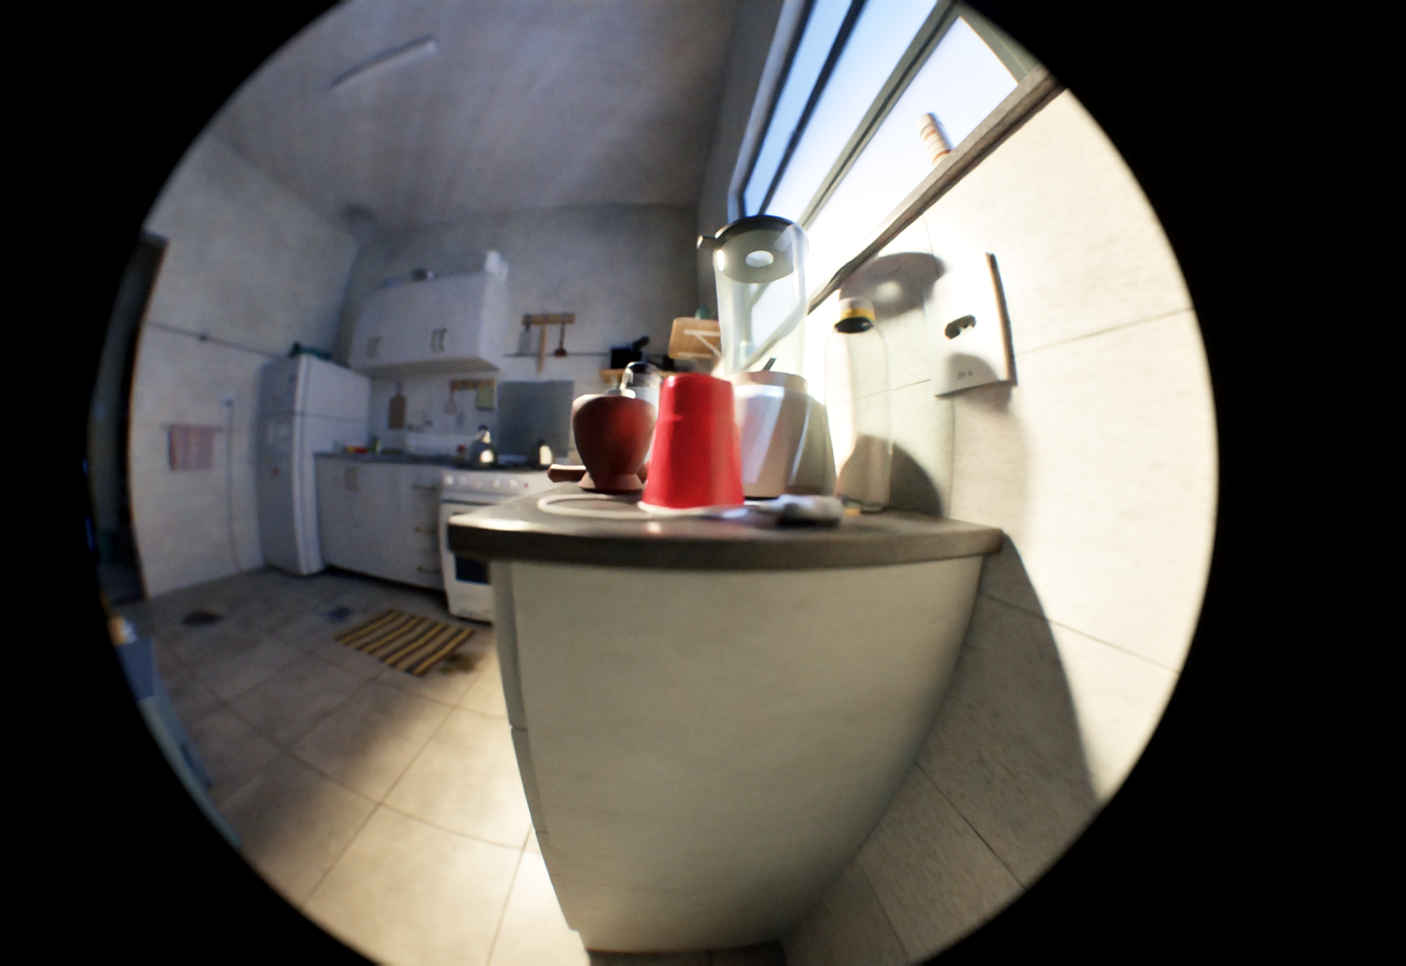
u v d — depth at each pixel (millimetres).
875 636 170
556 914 252
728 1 474
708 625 168
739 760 173
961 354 189
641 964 172
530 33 601
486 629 1284
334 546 1400
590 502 251
